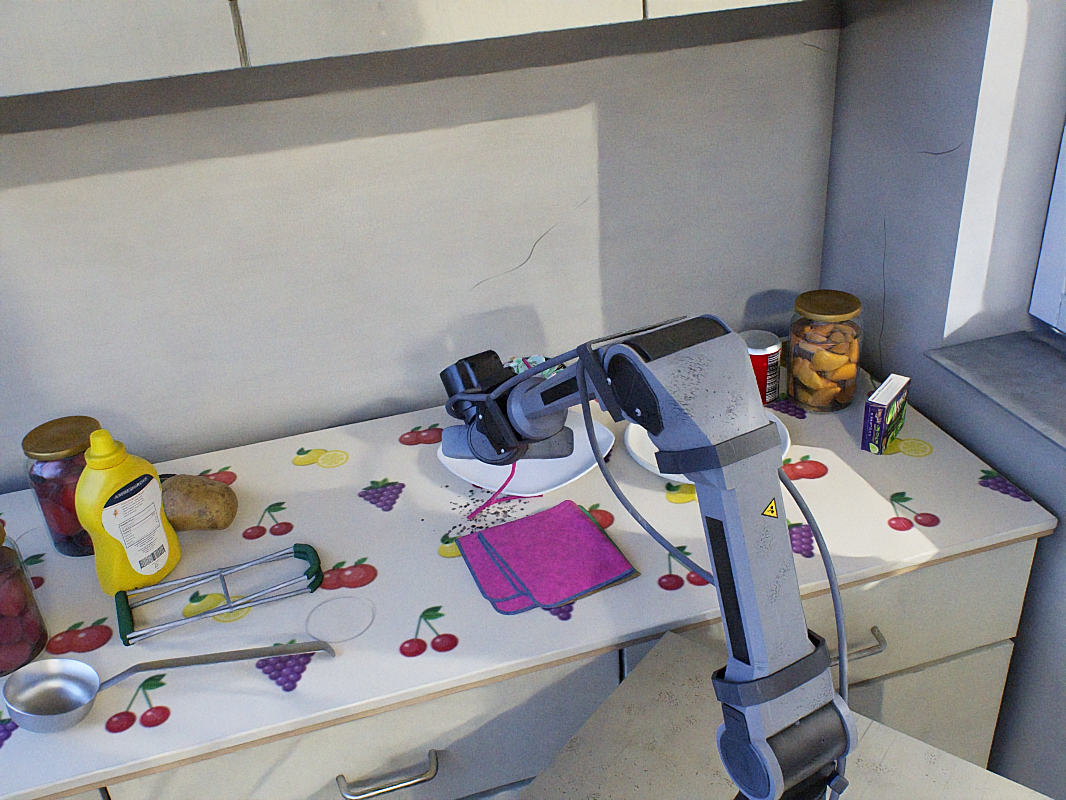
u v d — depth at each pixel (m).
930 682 1.260
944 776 0.863
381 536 1.212
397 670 1.018
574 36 1.312
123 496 1.094
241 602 1.103
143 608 1.125
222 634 1.080
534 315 1.480
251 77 1.222
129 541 1.114
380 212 1.343
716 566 0.715
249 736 0.962
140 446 1.395
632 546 1.166
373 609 1.099
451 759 1.078
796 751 0.720
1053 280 1.294
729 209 1.494
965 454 1.286
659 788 0.870
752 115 1.436
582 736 0.924
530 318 1.480
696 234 1.497
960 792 0.848
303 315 1.377
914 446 1.308
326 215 1.324
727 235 1.513
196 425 1.405
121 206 1.245
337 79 1.251
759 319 1.599
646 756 0.900
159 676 1.031
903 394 1.304
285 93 1.241
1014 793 0.844
